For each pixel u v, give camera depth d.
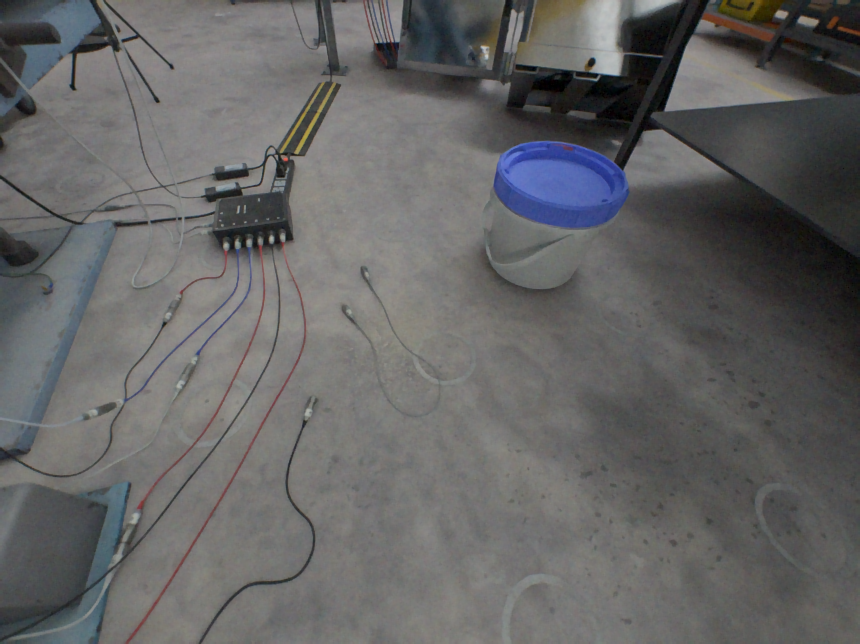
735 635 0.517
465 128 1.554
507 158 0.863
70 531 0.509
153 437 0.667
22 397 0.680
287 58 2.070
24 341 0.760
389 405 0.725
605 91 1.552
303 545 0.569
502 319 0.878
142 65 1.922
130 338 0.809
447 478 0.640
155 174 1.244
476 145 1.455
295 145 1.382
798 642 0.514
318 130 1.498
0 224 1.047
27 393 0.686
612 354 0.822
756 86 2.016
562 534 0.590
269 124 1.519
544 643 0.504
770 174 0.917
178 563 0.550
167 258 0.978
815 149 1.017
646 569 0.564
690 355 0.827
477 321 0.872
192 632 0.500
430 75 1.964
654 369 0.800
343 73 1.917
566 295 0.937
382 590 0.537
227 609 0.517
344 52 2.173
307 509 0.602
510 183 0.774
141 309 0.863
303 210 1.138
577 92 1.368
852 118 1.171
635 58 1.185
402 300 0.908
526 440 0.689
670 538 0.592
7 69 0.593
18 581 0.430
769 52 2.172
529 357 0.810
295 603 0.524
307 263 0.983
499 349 0.821
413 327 0.854
